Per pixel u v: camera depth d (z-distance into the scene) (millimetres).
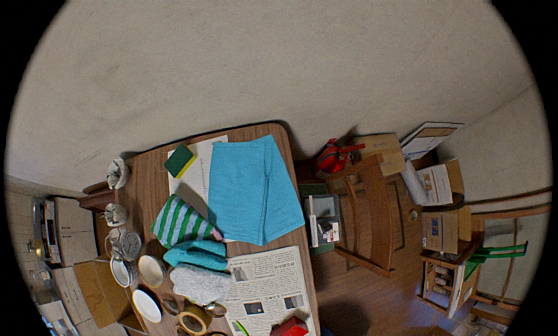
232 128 553
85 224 881
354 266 1087
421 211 1165
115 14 67
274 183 476
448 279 795
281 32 221
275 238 447
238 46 237
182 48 202
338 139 853
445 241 818
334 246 751
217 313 396
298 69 326
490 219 514
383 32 204
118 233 319
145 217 449
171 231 383
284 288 418
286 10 174
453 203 800
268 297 411
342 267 1088
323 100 468
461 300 487
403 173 1145
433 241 962
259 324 390
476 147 683
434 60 239
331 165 817
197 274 365
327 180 766
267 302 408
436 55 219
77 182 535
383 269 383
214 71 285
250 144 486
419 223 1144
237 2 147
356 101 486
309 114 548
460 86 311
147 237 436
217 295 387
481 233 599
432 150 1267
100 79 158
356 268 1084
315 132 716
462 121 668
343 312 1006
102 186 705
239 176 478
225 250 428
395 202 1182
